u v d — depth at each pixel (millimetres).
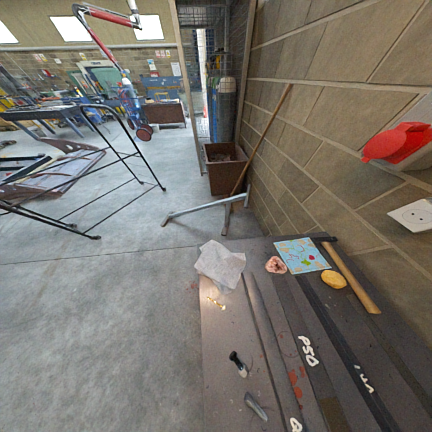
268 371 336
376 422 284
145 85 7597
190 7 1421
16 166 2648
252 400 298
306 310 419
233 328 394
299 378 327
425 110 275
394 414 290
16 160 3038
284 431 279
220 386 321
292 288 463
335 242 581
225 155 1917
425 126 267
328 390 309
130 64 8027
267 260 534
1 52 7198
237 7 1213
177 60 8067
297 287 464
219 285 463
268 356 330
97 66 7451
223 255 536
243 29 1154
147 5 6423
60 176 2313
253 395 311
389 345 361
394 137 291
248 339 377
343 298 439
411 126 267
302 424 265
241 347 366
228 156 1851
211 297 450
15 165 2680
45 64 7711
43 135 4295
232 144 1857
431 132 268
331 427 277
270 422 287
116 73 5849
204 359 353
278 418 290
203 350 364
